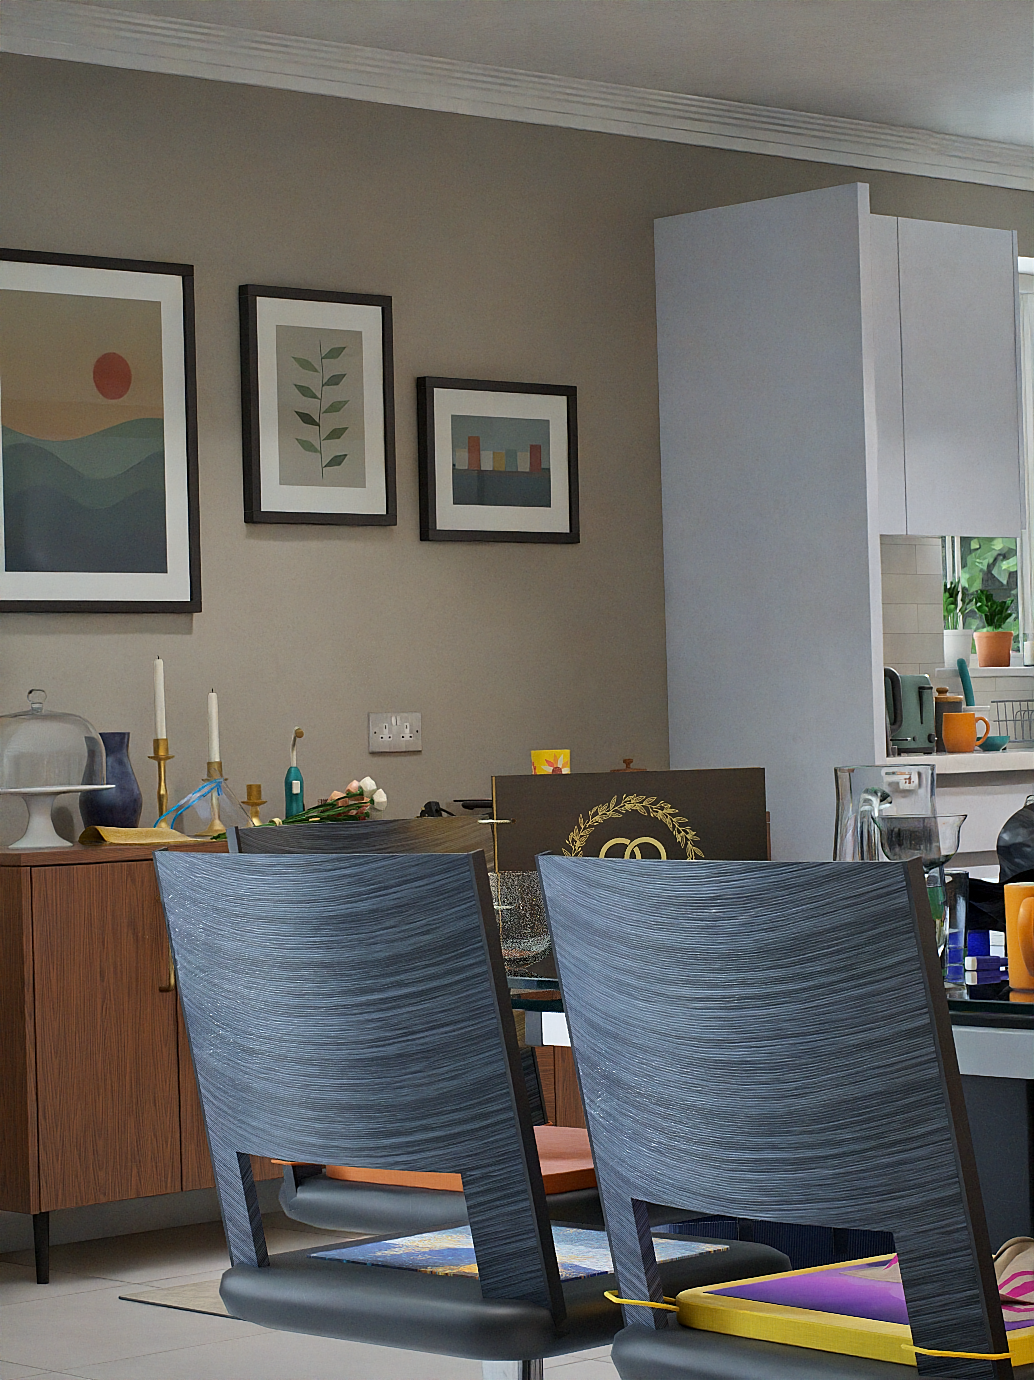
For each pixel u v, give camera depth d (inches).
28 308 267.67
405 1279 131.82
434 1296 127.88
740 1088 111.78
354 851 172.17
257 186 284.96
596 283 311.57
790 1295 119.91
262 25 277.43
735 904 110.14
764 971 109.94
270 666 284.46
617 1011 116.36
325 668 288.49
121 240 275.26
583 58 295.06
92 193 273.43
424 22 278.11
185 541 277.67
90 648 272.05
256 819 278.28
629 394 314.05
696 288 312.86
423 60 292.53
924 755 310.86
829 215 300.82
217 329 281.66
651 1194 117.20
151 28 274.33
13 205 268.22
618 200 313.79
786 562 305.14
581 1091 120.81
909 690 318.94
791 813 305.12
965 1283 108.09
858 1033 108.24
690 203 320.26
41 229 269.97
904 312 319.63
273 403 284.24
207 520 280.39
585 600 309.49
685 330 313.97
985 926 140.95
